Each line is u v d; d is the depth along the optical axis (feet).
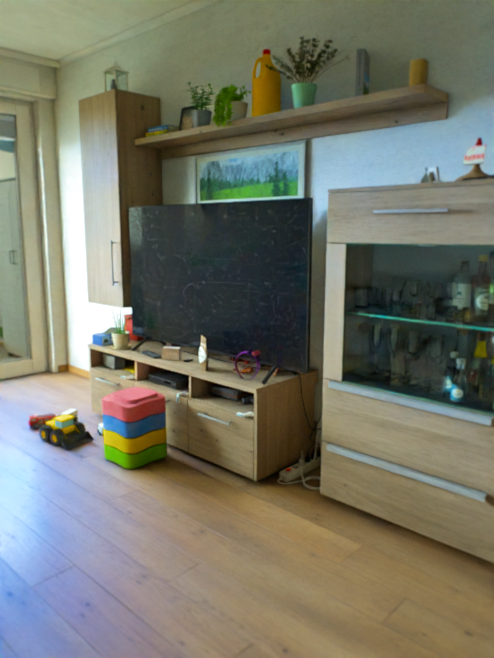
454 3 7.411
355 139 8.701
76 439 10.617
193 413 9.726
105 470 9.436
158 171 12.043
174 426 10.161
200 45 10.821
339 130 8.815
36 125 14.897
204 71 10.832
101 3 10.761
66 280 15.652
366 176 8.646
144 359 10.543
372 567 6.718
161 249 10.823
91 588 6.320
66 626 5.712
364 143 8.600
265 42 9.702
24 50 13.566
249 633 5.616
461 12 7.363
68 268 15.490
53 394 13.816
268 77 9.109
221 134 10.200
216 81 10.640
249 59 10.002
